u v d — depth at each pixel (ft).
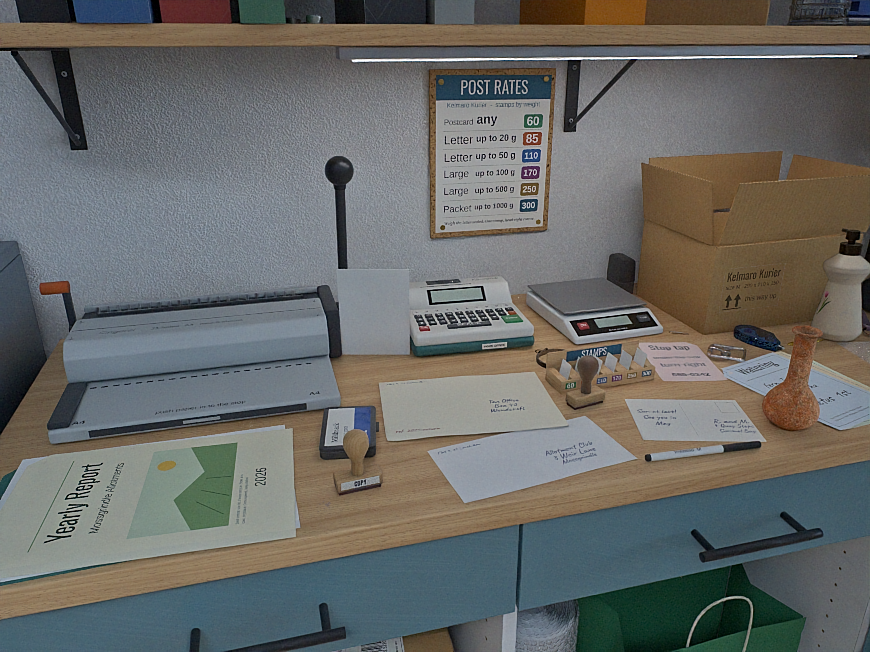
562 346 3.585
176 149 3.574
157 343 3.064
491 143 3.976
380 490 2.425
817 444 2.692
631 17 3.033
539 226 4.252
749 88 4.312
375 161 3.867
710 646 3.505
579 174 4.223
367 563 2.353
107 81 3.380
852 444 2.707
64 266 3.639
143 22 2.458
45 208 3.514
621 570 2.694
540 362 3.358
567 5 3.133
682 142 4.327
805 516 2.866
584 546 2.594
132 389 2.997
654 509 2.619
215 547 2.132
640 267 4.243
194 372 3.152
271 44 2.618
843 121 4.584
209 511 2.300
